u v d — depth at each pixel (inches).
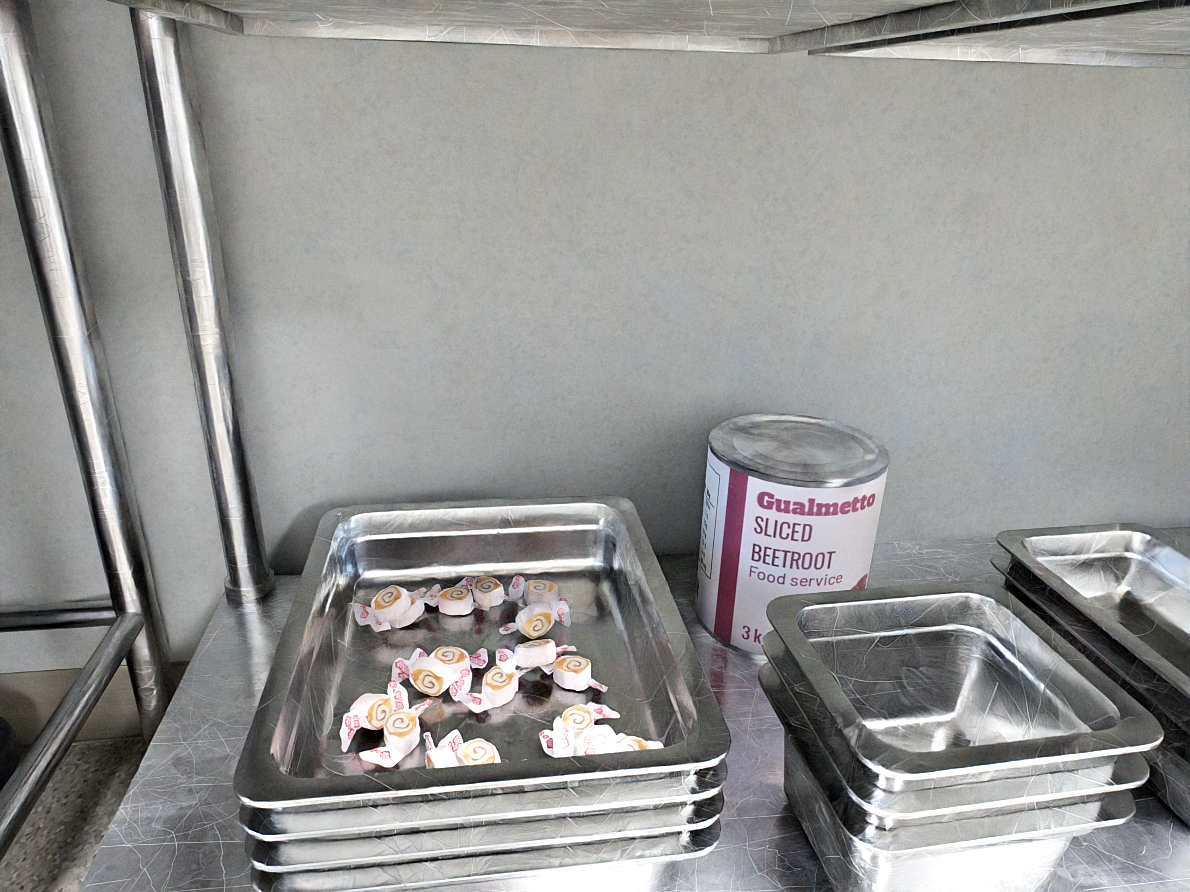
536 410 32.99
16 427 30.31
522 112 28.59
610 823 17.72
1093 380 36.20
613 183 29.97
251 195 28.39
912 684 22.42
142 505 32.17
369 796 16.12
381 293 30.31
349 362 31.14
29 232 25.38
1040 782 17.07
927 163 31.35
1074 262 33.85
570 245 30.62
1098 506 38.97
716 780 17.78
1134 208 33.29
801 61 29.26
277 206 28.64
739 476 26.78
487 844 17.14
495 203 29.65
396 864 17.66
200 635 34.77
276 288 29.71
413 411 32.26
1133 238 33.81
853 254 32.34
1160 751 22.41
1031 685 20.22
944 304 33.74
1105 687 18.38
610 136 29.32
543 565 28.36
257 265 29.31
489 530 27.84
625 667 23.71
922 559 35.23
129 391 30.39
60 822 31.95
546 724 21.49
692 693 19.11
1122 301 34.87
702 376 33.45
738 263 31.82
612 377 32.90
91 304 27.13
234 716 25.34
